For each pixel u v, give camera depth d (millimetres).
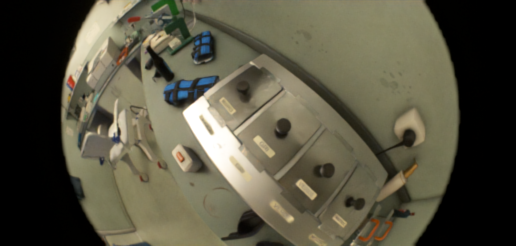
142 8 773
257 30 481
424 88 99
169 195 1067
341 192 185
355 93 321
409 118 154
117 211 614
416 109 142
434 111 80
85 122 479
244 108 261
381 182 181
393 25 104
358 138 230
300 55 412
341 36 243
